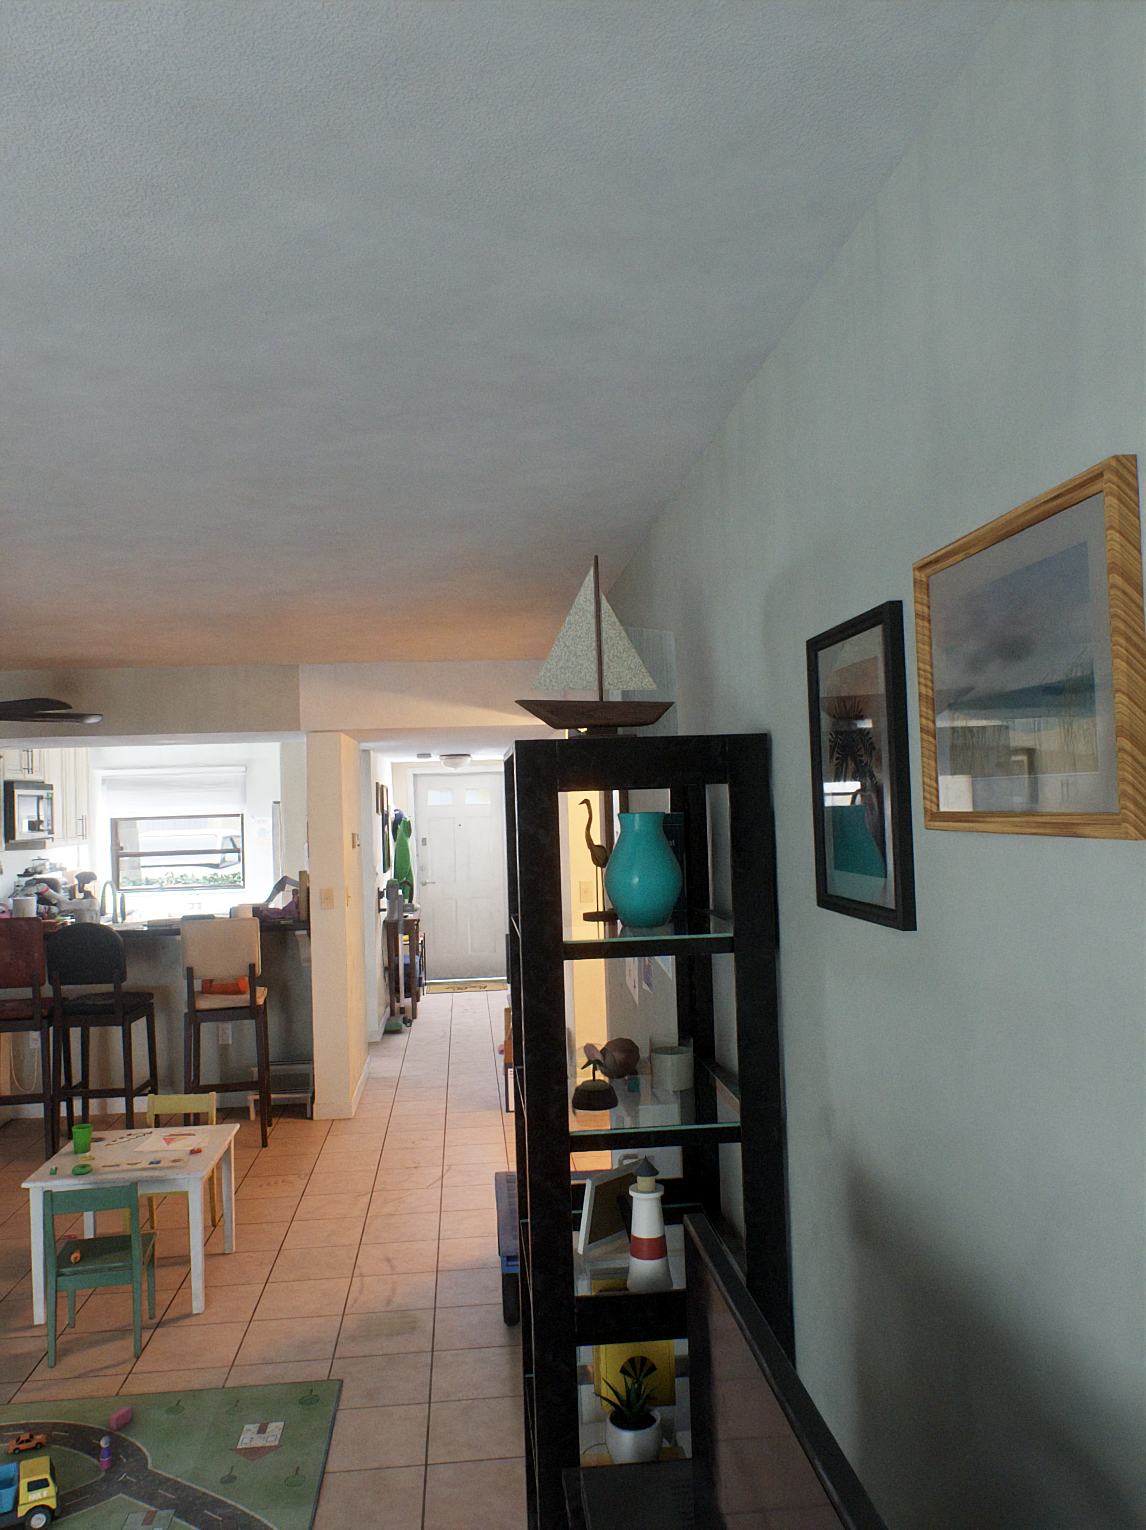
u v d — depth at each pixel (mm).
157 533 3170
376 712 6125
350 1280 4090
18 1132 6163
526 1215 2545
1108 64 972
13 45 1154
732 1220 2526
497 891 11004
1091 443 1015
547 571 3865
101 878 10572
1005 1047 1212
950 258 1288
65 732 5984
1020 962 1174
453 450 2516
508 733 6920
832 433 1705
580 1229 2338
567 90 1257
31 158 1353
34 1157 5698
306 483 2733
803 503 1857
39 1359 3565
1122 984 992
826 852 1754
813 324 1778
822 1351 1892
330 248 1593
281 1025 6595
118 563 3529
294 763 9240
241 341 1897
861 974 1650
